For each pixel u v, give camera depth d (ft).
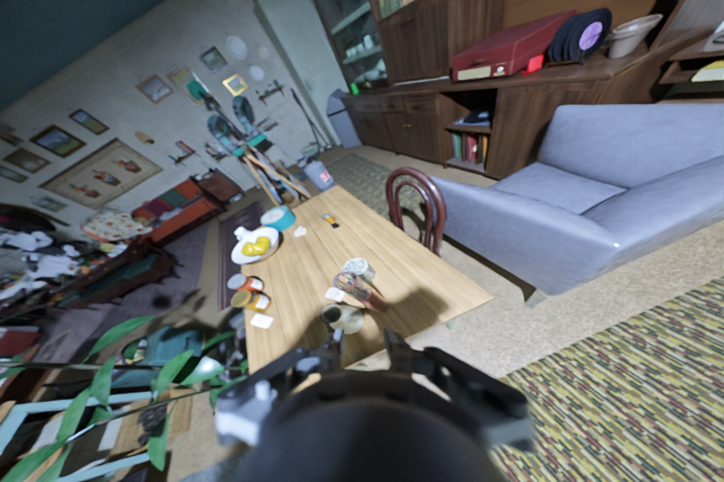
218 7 7.758
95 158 9.758
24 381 4.404
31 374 4.538
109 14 6.365
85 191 10.582
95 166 9.979
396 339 0.488
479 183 5.490
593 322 2.868
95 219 10.150
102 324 8.955
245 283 2.420
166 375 1.884
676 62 2.488
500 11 3.862
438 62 4.605
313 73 9.133
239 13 8.028
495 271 3.843
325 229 2.907
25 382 4.405
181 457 3.909
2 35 5.028
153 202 11.502
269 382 0.335
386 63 5.855
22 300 12.977
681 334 2.485
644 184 1.924
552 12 3.406
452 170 6.304
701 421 2.075
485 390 0.286
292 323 2.062
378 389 0.296
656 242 1.627
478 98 5.039
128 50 7.797
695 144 1.912
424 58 4.806
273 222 3.175
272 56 9.226
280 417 0.247
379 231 2.435
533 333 3.047
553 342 2.898
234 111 8.458
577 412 2.415
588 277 1.918
